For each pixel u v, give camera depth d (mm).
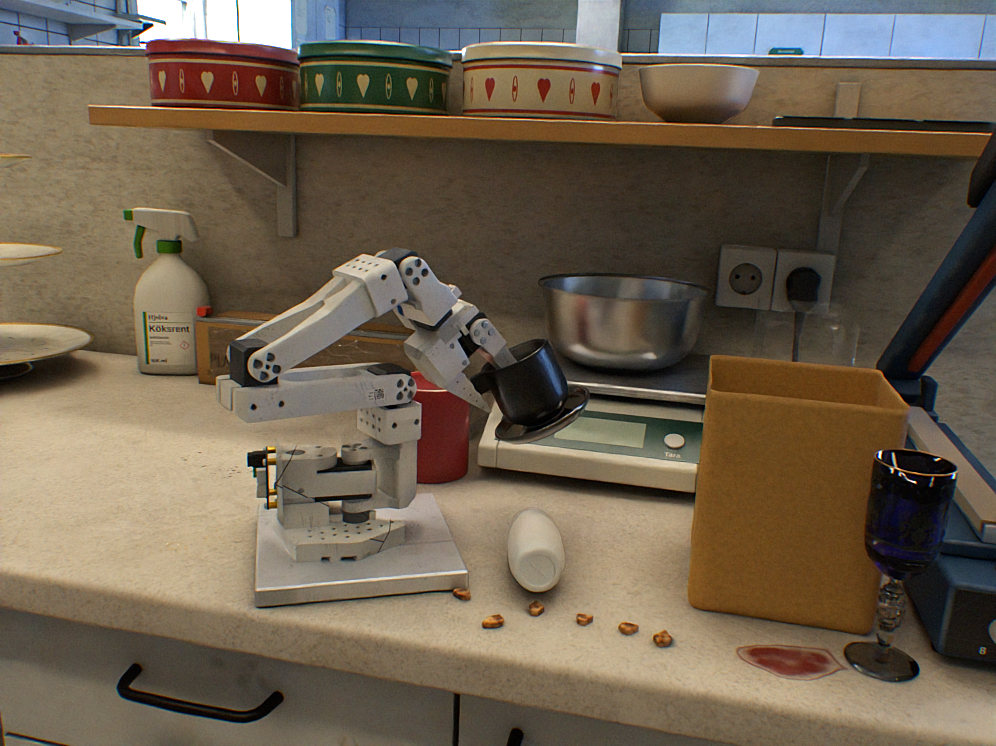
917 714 521
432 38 6163
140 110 972
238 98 986
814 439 581
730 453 596
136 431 970
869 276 1034
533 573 625
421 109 958
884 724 514
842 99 984
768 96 1013
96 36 3824
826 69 992
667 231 1078
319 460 656
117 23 3580
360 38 6288
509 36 6031
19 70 1244
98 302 1306
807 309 992
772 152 940
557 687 560
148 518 748
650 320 894
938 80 967
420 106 956
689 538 753
